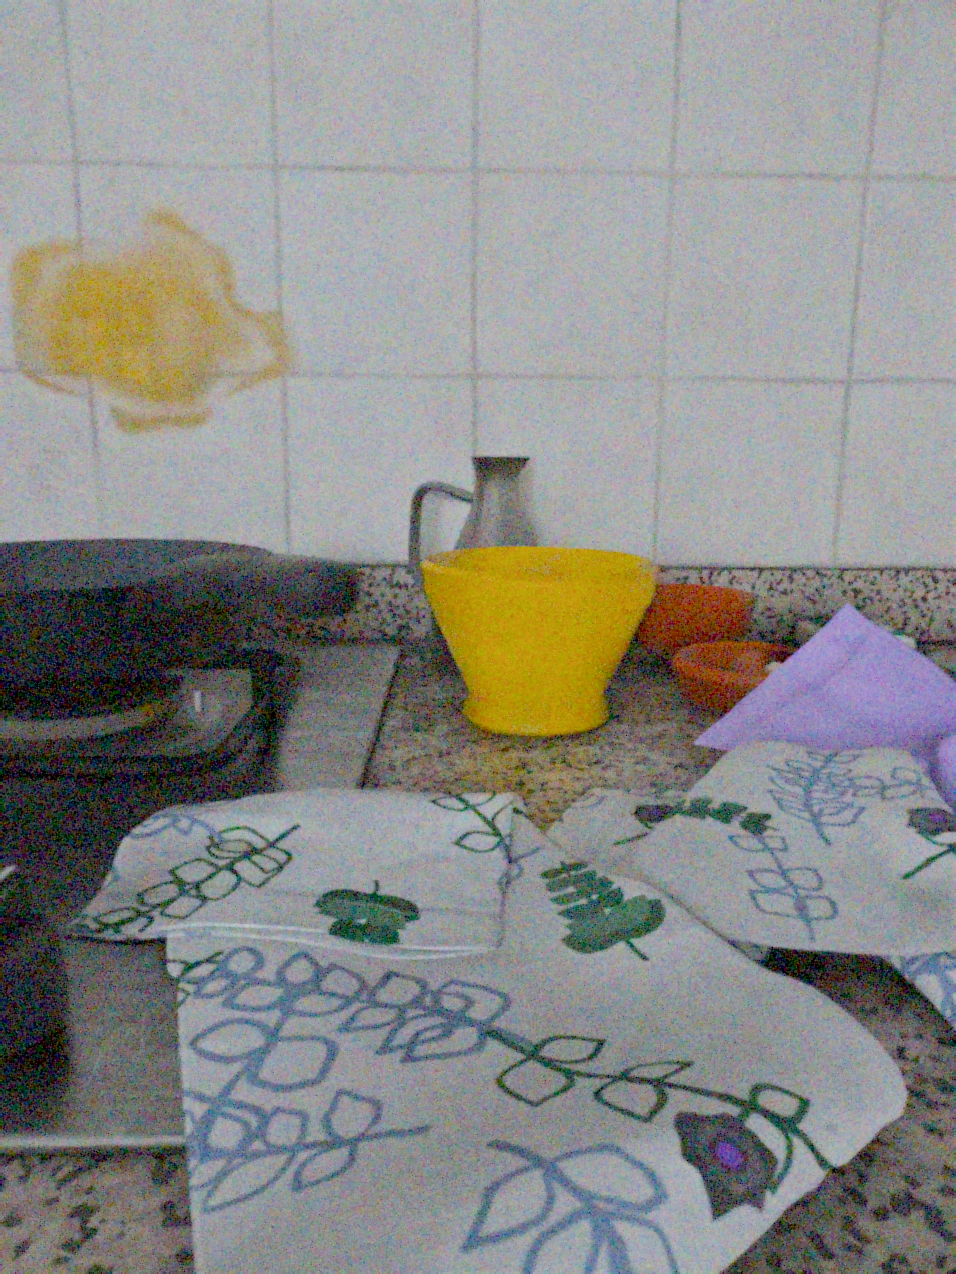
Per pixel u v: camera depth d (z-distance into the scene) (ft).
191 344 2.328
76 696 1.523
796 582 2.459
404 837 1.151
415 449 2.397
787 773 1.287
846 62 2.229
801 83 2.236
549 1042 0.747
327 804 1.184
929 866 1.025
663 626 2.121
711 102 2.240
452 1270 0.480
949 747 1.299
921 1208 0.641
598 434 2.400
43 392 2.344
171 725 1.600
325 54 2.197
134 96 2.206
